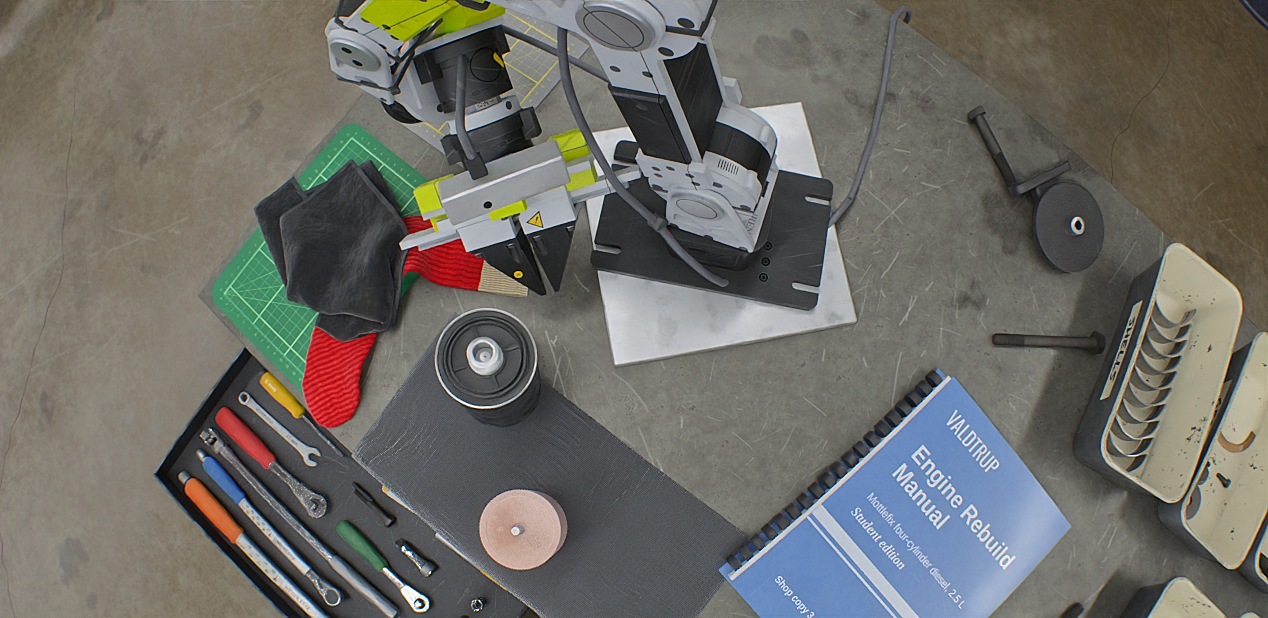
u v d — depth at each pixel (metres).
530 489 0.693
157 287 1.622
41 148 1.730
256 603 1.449
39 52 1.813
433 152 0.774
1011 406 0.701
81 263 1.643
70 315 1.611
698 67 0.488
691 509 0.686
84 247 1.653
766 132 0.566
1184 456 0.617
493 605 1.158
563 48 0.507
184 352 1.584
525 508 0.609
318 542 1.165
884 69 0.782
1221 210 1.618
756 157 0.567
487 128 0.575
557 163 0.544
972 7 1.755
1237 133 1.671
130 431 1.541
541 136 0.776
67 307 1.616
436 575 1.170
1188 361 0.687
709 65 0.507
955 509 0.662
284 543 1.163
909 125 0.772
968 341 0.717
